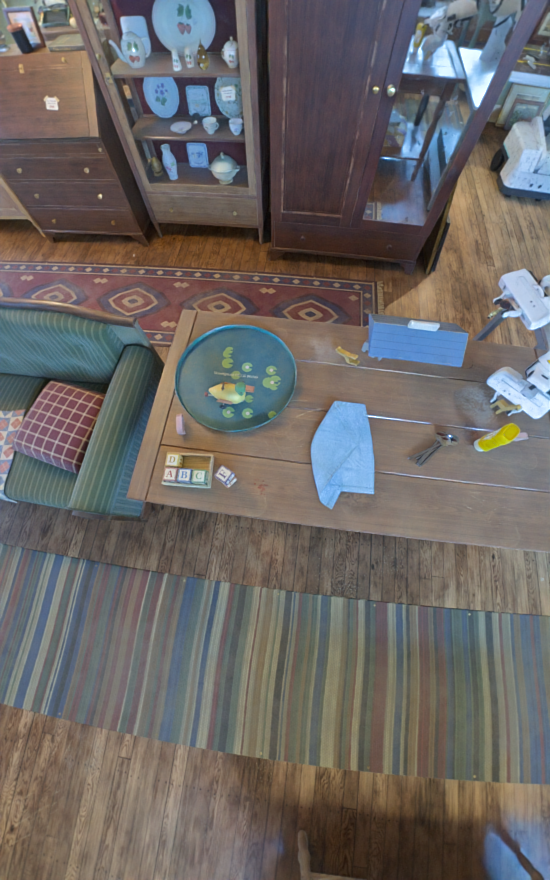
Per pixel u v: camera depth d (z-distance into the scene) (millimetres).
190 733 1266
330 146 1504
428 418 989
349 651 1378
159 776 1210
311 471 932
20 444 1173
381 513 884
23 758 1226
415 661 1355
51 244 2405
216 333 1115
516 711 1267
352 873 1077
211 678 1345
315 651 1381
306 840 1093
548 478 910
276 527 1592
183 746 1251
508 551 1524
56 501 1226
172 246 2354
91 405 1228
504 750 1214
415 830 1125
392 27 1069
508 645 1366
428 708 1285
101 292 2189
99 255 2339
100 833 1131
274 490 913
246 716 1289
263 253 2307
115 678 1345
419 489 907
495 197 2556
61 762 1224
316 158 1567
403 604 1445
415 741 1241
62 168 1824
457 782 1182
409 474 924
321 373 1054
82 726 1276
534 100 2788
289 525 1595
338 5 1036
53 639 1402
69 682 1337
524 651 1354
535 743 1218
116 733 1268
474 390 1023
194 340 1086
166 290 2181
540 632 1380
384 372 1052
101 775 1209
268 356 1076
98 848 1111
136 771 1216
